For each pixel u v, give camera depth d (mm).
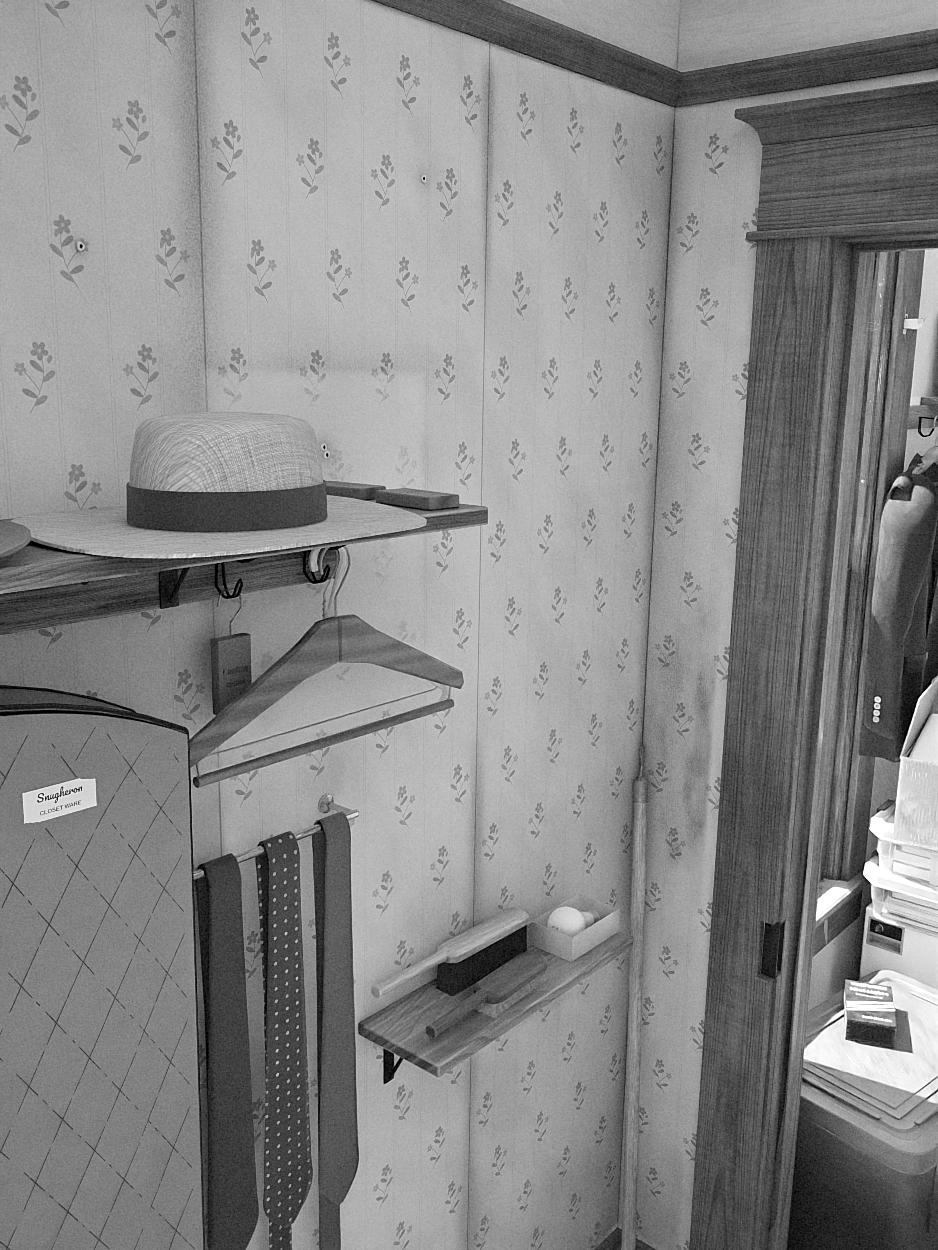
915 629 2707
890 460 2659
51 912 1020
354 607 1422
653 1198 2163
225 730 1198
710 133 1762
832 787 2840
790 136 1657
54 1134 1050
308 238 1279
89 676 1151
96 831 1045
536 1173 1968
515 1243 1951
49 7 1017
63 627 1120
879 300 2583
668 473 1902
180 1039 1155
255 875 1364
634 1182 2043
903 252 2550
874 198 1596
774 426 1746
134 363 1136
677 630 1937
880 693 2702
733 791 1891
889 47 1552
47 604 1081
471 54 1431
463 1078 1758
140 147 1105
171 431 945
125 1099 1106
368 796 1495
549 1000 1630
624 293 1766
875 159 1588
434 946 1652
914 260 2585
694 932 2009
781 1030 1966
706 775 1944
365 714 1467
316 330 1308
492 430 1574
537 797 1795
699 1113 2037
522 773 1754
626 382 1808
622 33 1662
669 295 1850
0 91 995
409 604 1499
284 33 1212
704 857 1972
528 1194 1959
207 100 1153
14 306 1034
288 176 1245
